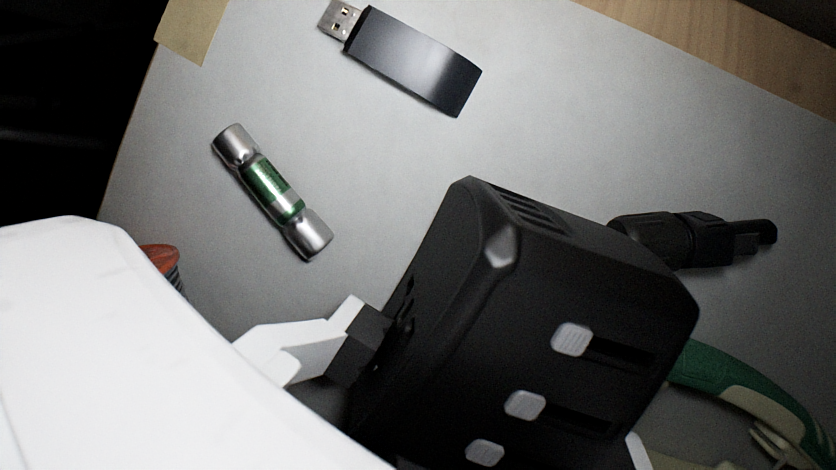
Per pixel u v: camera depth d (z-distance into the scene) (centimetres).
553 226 5.1
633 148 6.9
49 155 120.3
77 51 122.9
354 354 5.9
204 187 12.5
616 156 7.2
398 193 9.8
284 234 9.9
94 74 116.4
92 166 109.0
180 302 5.2
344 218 10.3
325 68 11.7
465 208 6.6
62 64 125.8
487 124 9.2
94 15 112.7
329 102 11.4
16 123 134.7
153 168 13.6
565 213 6.1
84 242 5.8
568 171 7.8
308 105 11.6
